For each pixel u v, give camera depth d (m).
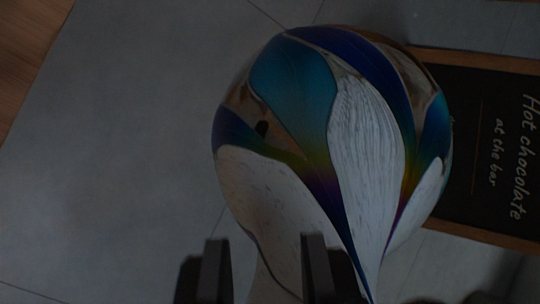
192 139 1.692
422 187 0.322
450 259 2.536
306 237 0.189
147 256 1.674
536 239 1.528
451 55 1.606
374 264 0.282
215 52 1.683
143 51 1.556
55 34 0.622
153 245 1.679
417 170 0.316
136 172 1.609
